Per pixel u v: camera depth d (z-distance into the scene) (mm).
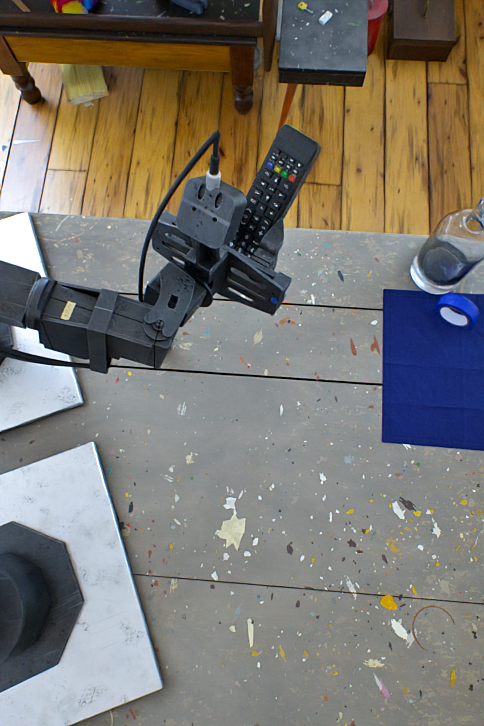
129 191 1703
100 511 704
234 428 741
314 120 1756
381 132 1739
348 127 1747
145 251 408
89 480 714
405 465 723
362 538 700
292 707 651
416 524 703
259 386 756
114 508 717
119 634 665
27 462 735
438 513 706
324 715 648
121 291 798
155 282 439
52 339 422
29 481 716
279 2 1692
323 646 668
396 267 798
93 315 398
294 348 769
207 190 380
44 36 1469
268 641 671
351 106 1767
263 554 697
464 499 710
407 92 1776
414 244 807
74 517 702
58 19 1429
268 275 470
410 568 689
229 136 1747
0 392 748
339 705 651
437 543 696
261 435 738
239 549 700
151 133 1757
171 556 699
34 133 1767
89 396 757
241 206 388
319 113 1763
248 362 765
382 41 1833
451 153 1712
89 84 1774
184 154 1734
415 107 1760
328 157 1719
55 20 1432
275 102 1777
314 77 1399
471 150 1714
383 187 1686
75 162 1735
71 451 725
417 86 1781
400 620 674
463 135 1728
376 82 1790
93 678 653
